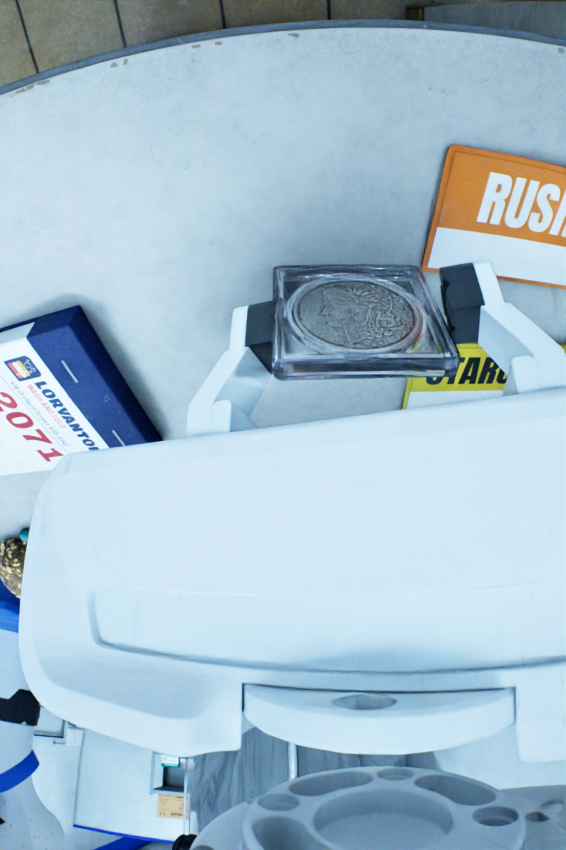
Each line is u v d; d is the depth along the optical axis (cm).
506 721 5.9
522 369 9.0
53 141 10.1
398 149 10.9
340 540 8.3
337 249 13.6
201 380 18.1
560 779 33.0
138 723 7.1
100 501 10.8
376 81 9.4
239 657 8.3
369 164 11.3
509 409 8.1
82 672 8.6
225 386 11.9
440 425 8.5
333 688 7.3
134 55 8.7
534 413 7.9
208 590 8.9
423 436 8.5
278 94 9.7
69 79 8.8
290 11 60.1
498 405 8.3
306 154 11.1
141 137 10.4
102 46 62.4
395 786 8.7
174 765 332.5
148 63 8.8
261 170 11.4
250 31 8.4
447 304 10.8
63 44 60.7
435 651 7.1
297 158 11.2
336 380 18.3
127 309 15.1
